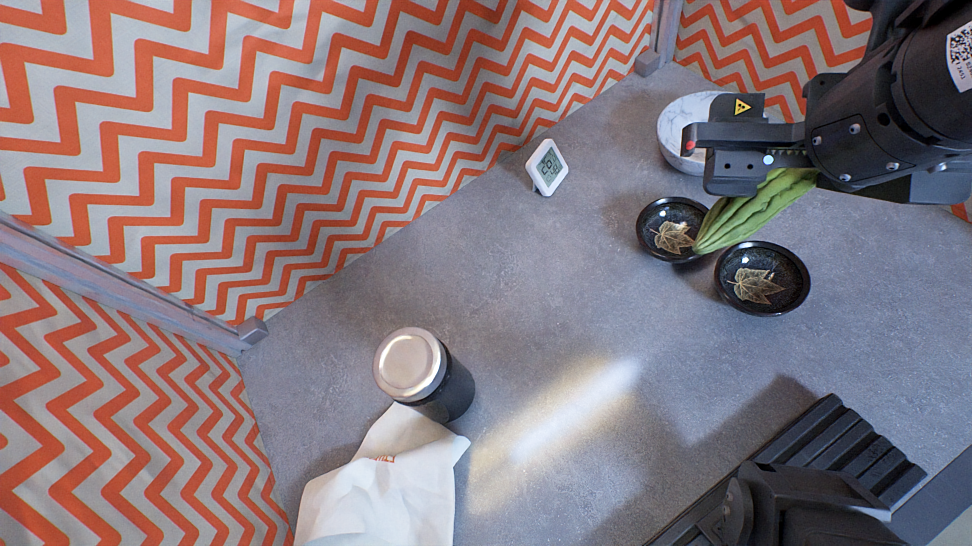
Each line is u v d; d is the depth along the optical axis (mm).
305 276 631
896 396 427
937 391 421
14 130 345
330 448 532
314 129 483
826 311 478
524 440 486
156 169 422
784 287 483
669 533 392
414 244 652
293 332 627
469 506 467
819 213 532
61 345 380
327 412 556
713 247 278
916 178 237
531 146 692
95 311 442
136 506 348
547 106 664
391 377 408
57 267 413
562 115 698
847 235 512
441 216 666
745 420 446
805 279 463
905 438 410
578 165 652
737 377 467
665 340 503
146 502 358
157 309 498
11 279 378
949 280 465
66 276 421
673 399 471
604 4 588
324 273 648
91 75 348
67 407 349
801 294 457
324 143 501
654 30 667
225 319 603
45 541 277
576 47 614
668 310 518
